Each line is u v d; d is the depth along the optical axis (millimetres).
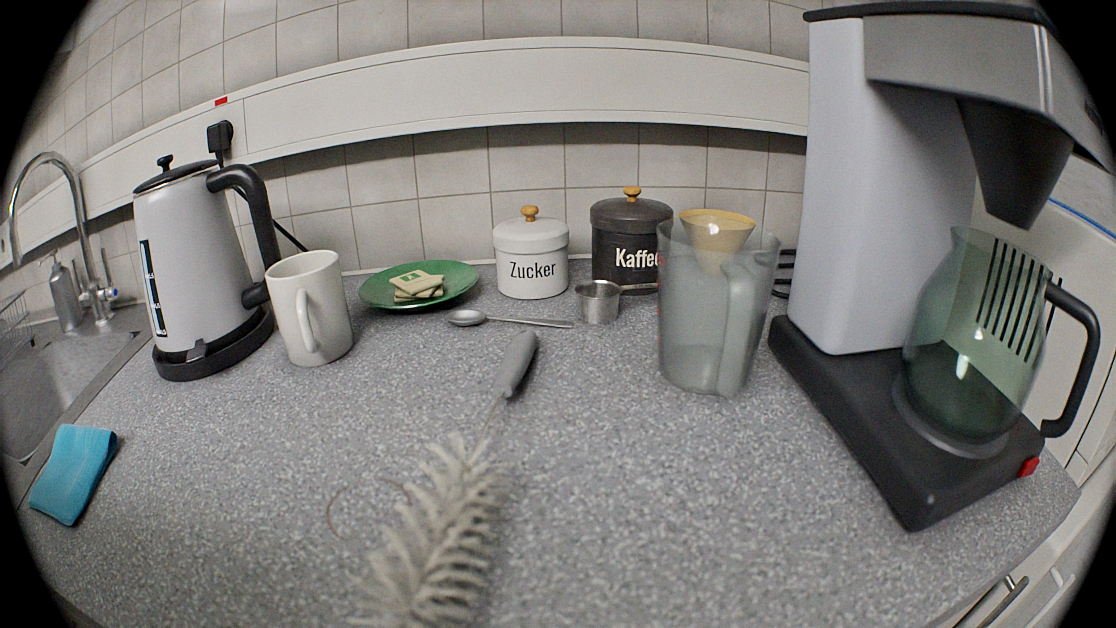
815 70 298
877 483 271
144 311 579
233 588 200
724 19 528
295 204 597
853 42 241
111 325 535
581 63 507
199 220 377
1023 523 193
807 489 278
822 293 345
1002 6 97
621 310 525
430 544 210
